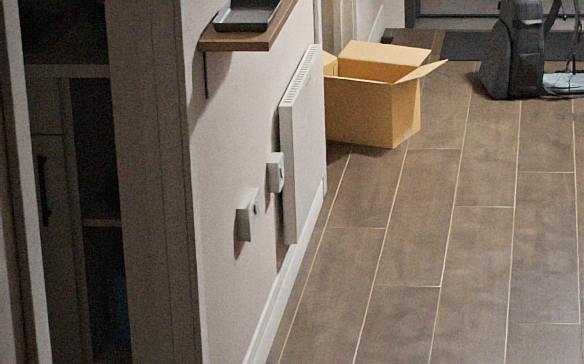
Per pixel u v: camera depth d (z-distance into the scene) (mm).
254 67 4212
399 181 5593
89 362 3998
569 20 7452
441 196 5446
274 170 4416
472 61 6910
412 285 4780
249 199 4044
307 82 4794
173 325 3515
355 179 5625
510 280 4792
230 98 3897
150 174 3390
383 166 5738
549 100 6374
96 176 3998
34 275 2359
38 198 3845
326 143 5980
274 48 4518
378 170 5701
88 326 3964
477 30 7365
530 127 6078
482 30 7363
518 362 4298
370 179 5620
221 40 3515
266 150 4413
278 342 4458
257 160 4277
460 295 4704
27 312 2358
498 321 4534
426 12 7585
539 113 6229
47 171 3818
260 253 4343
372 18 7055
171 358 3529
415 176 5633
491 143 5926
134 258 3474
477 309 4612
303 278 4855
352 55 6149
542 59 6334
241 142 4047
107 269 4040
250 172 4177
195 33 3497
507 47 6327
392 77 6082
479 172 5648
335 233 5175
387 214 5311
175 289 3486
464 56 6967
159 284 3473
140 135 3377
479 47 7089
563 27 7346
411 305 4652
